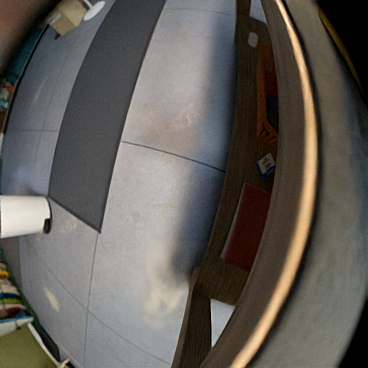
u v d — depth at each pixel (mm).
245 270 394
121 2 1016
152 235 885
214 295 512
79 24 1290
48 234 1297
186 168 812
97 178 1033
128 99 946
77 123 1131
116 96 983
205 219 773
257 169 455
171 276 840
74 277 1153
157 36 865
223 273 503
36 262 1442
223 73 706
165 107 853
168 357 834
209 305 474
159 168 870
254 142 456
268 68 362
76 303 1162
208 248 528
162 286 861
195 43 760
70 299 1194
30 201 1083
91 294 1080
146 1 895
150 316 889
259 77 370
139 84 919
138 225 919
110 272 1001
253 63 424
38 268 1428
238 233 405
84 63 1147
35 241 1428
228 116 713
